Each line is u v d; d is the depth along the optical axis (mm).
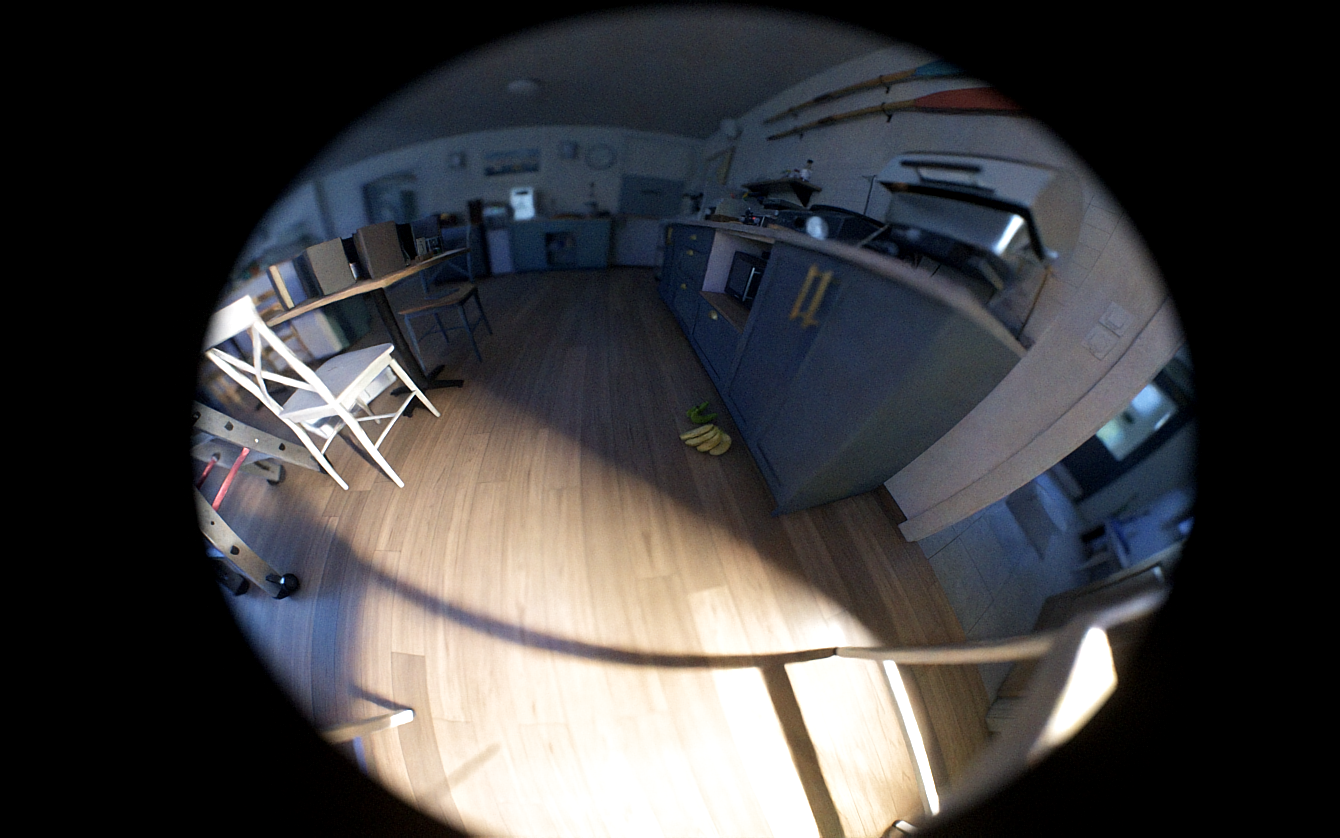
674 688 482
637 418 1161
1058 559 899
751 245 1145
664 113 1318
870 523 965
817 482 722
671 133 1876
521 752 255
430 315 1700
